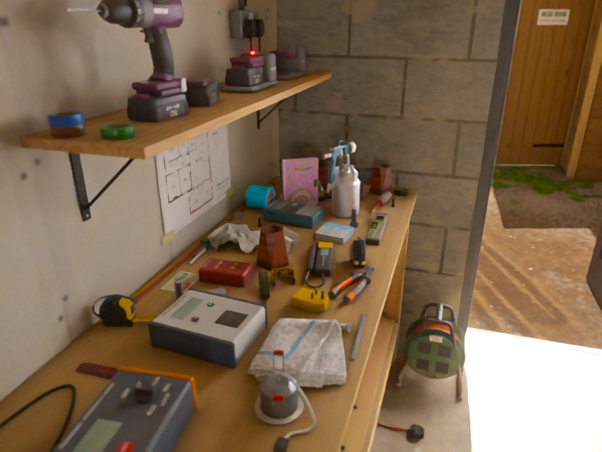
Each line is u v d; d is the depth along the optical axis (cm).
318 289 124.2
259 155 192.4
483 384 213.4
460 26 173.6
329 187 161.4
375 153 201.2
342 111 198.5
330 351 97.9
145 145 79.5
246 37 157.2
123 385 81.0
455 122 187.0
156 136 85.4
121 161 112.5
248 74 132.4
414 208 205.3
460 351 199.0
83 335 105.9
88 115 100.6
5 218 84.5
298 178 172.5
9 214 85.2
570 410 199.2
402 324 229.0
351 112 197.6
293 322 104.4
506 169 513.8
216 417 84.5
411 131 193.3
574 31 472.2
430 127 190.5
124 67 109.4
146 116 95.9
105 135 82.4
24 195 87.8
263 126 192.7
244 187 182.2
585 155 474.1
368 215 170.3
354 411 164.4
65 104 94.3
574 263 318.4
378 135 197.9
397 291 209.5
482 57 175.4
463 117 185.3
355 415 162.7
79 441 70.3
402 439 185.5
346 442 152.4
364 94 193.2
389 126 195.1
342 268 134.5
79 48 95.9
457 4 171.3
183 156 137.5
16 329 89.7
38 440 79.6
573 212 401.6
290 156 213.2
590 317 261.1
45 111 89.9
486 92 179.5
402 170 200.6
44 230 93.2
